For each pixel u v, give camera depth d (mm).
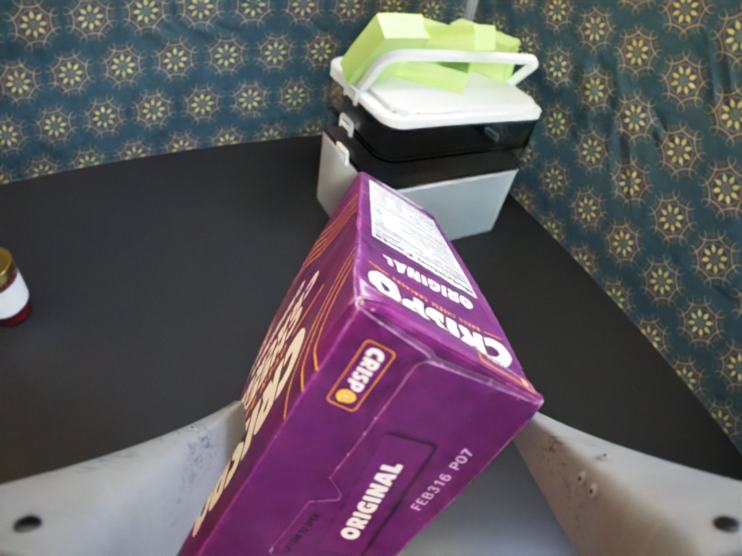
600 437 627
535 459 122
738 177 582
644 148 725
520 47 920
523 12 883
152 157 923
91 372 557
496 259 876
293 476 125
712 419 678
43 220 735
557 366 712
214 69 866
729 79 554
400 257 164
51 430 485
